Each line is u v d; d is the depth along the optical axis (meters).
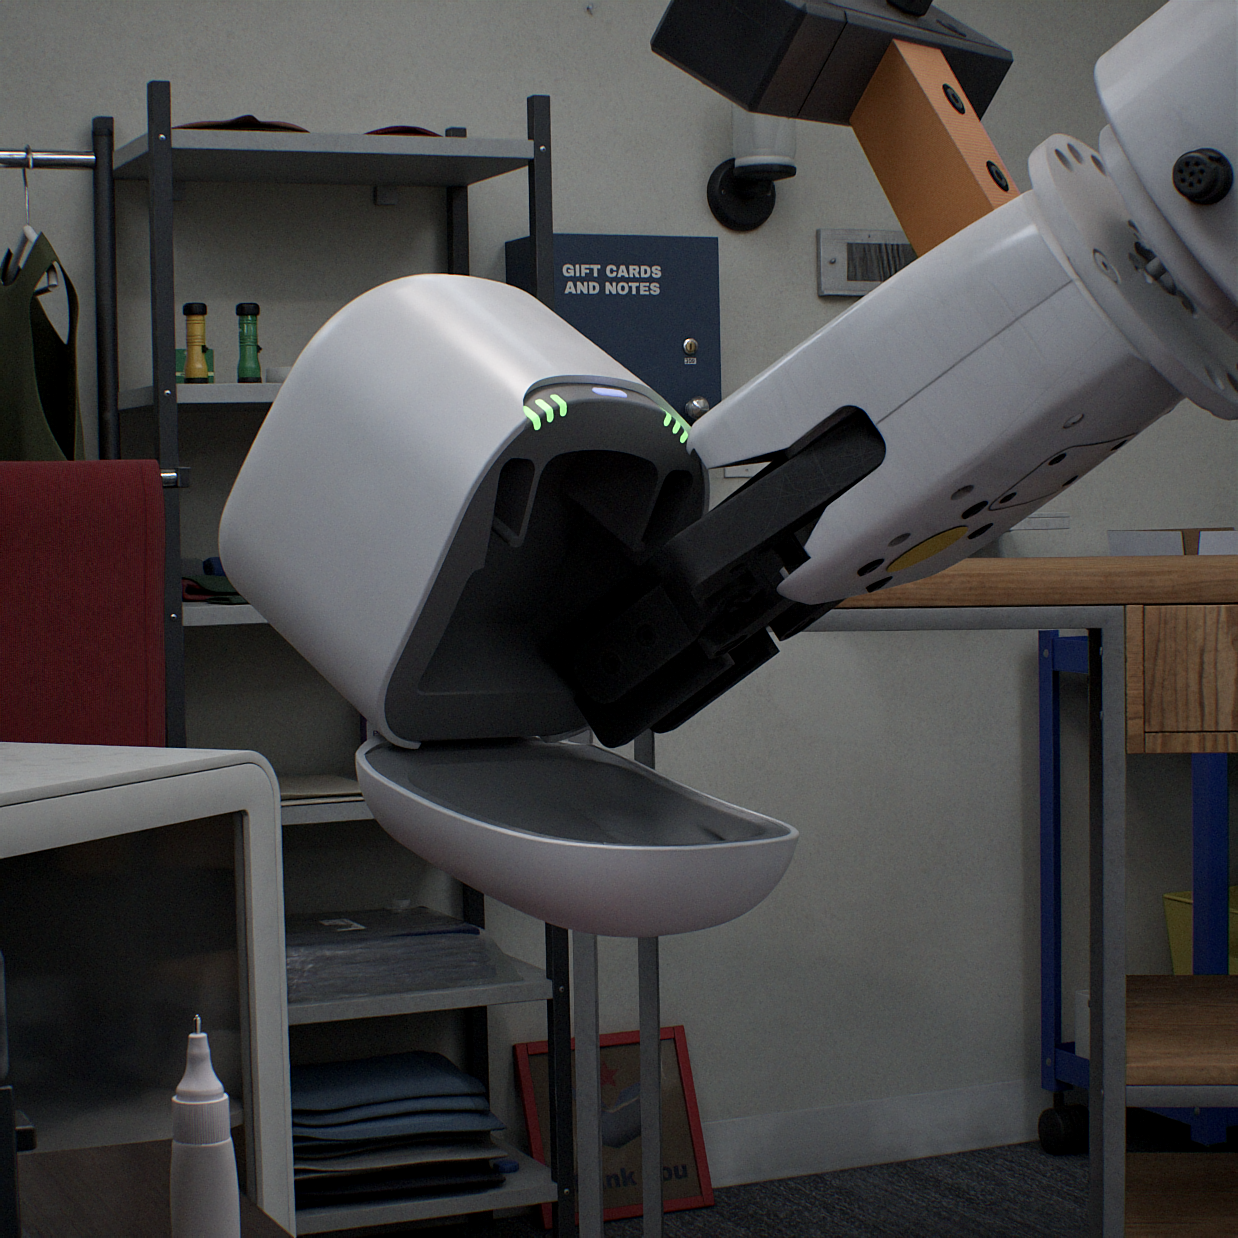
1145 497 4.289
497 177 3.800
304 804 3.358
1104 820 2.653
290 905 3.717
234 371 3.651
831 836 4.072
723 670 0.623
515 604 0.654
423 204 3.755
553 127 3.833
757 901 0.594
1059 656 4.098
